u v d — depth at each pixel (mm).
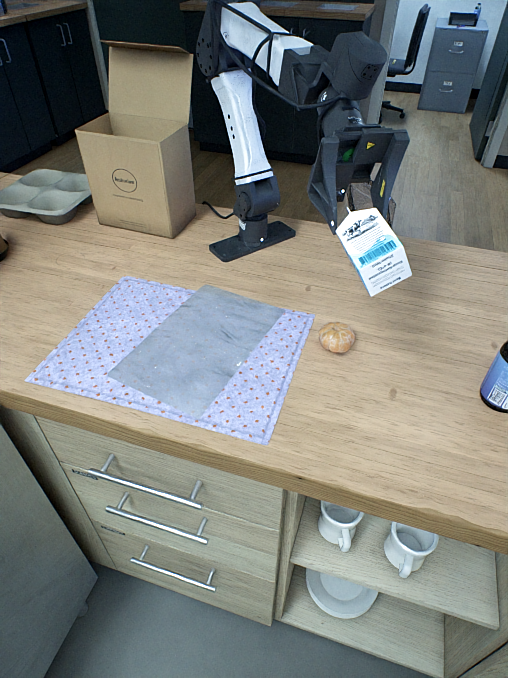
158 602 1260
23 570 876
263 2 3092
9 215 1082
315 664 1158
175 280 906
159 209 981
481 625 896
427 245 1014
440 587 859
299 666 1154
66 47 3585
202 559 961
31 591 916
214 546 891
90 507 964
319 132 662
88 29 3772
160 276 916
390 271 571
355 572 878
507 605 802
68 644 1185
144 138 1021
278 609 1084
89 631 1207
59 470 880
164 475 752
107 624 1220
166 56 933
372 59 568
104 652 1173
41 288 883
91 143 931
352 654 1174
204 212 1120
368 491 572
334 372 724
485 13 4480
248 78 835
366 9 2901
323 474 589
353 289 889
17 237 1024
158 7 3543
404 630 1113
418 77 5000
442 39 4223
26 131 3386
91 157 953
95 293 872
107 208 1029
